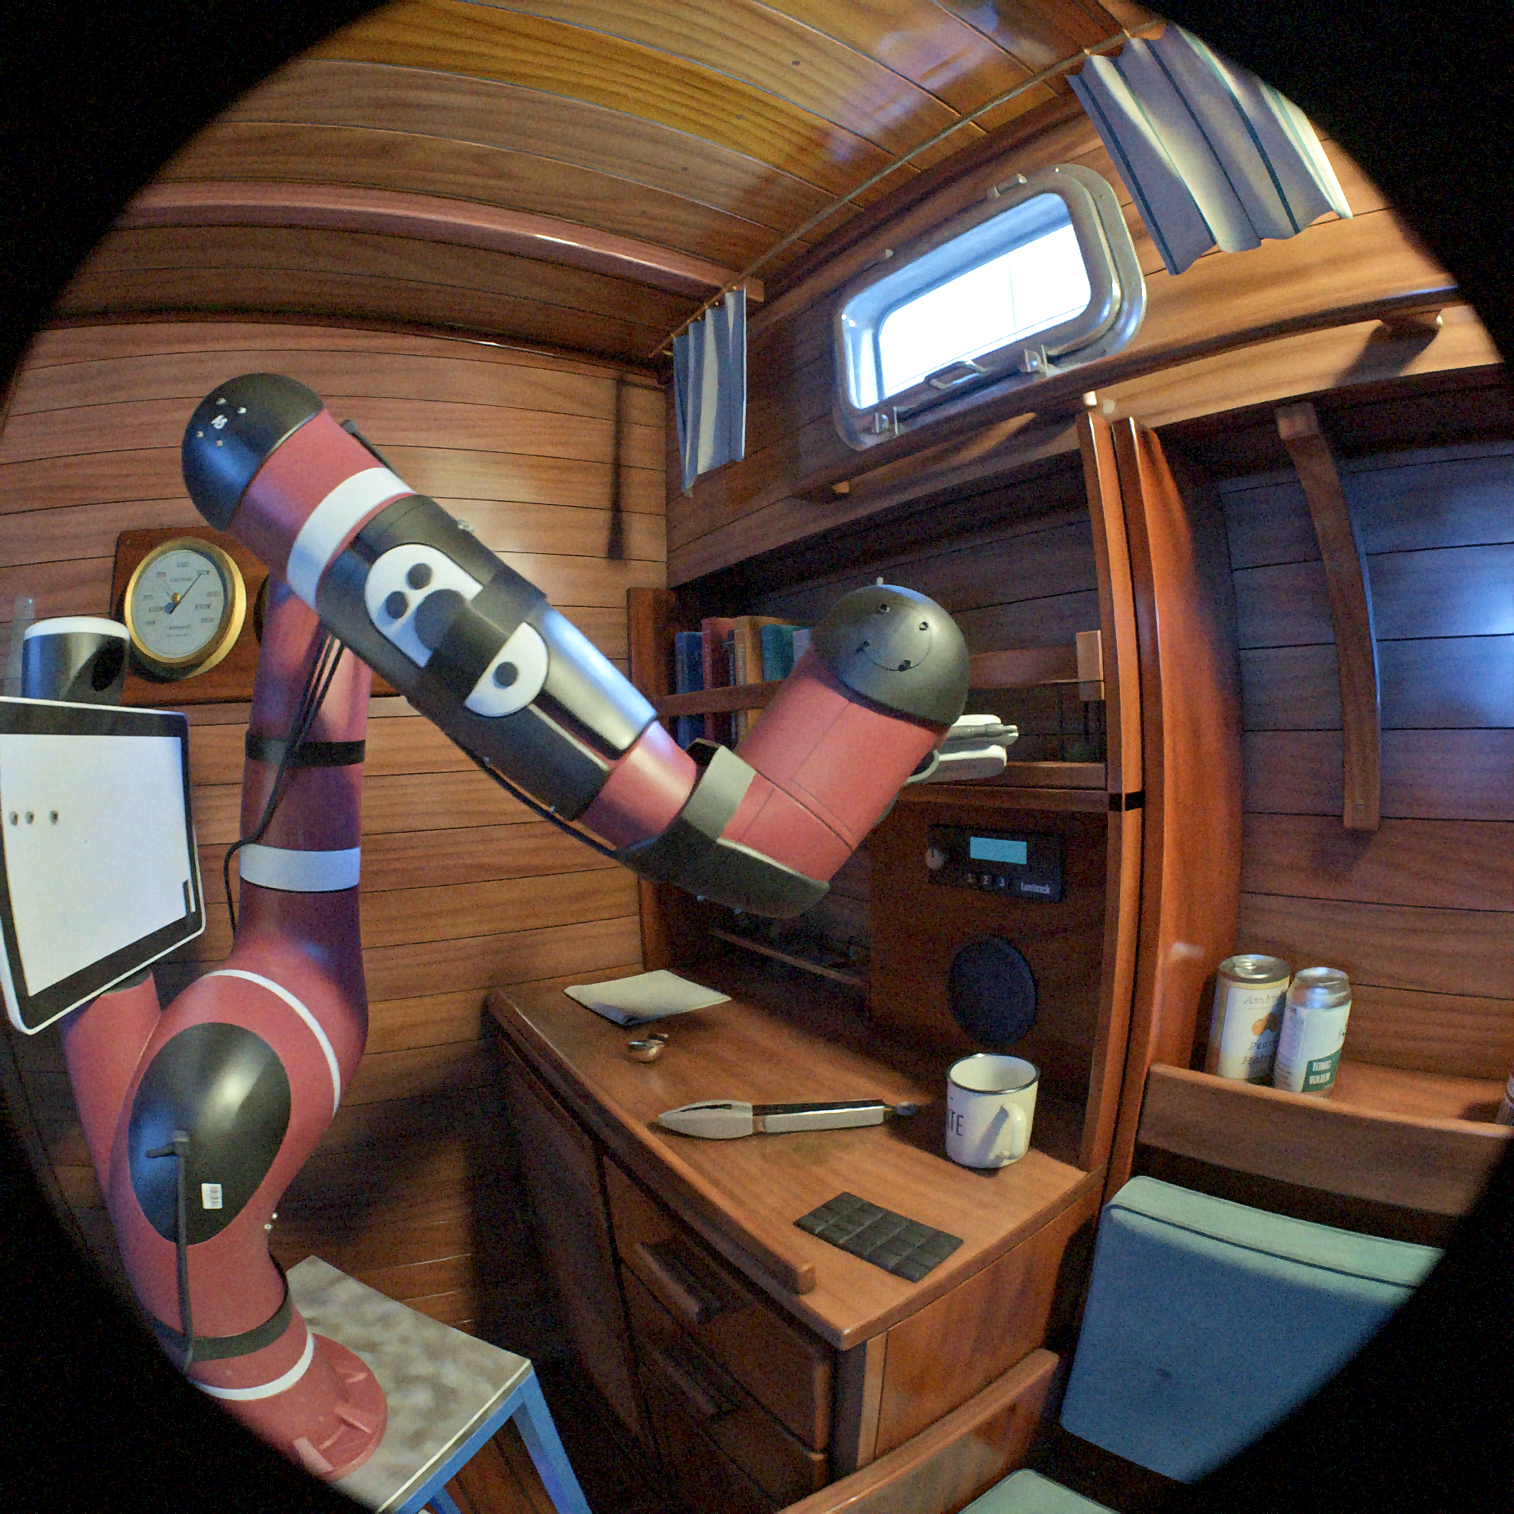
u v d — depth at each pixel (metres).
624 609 1.286
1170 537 0.567
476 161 0.661
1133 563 0.559
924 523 0.932
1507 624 0.400
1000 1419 0.491
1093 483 0.549
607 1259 0.788
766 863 0.371
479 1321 1.081
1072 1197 0.546
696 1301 0.533
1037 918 0.749
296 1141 0.343
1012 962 0.774
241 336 0.863
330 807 0.498
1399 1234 0.335
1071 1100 0.702
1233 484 0.643
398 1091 1.048
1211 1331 0.404
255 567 0.912
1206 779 0.600
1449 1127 0.308
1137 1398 0.462
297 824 0.478
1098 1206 0.580
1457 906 0.454
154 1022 0.324
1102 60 0.397
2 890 0.203
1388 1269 0.291
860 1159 0.645
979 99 0.565
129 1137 0.266
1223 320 0.481
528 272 0.942
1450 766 0.466
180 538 0.789
